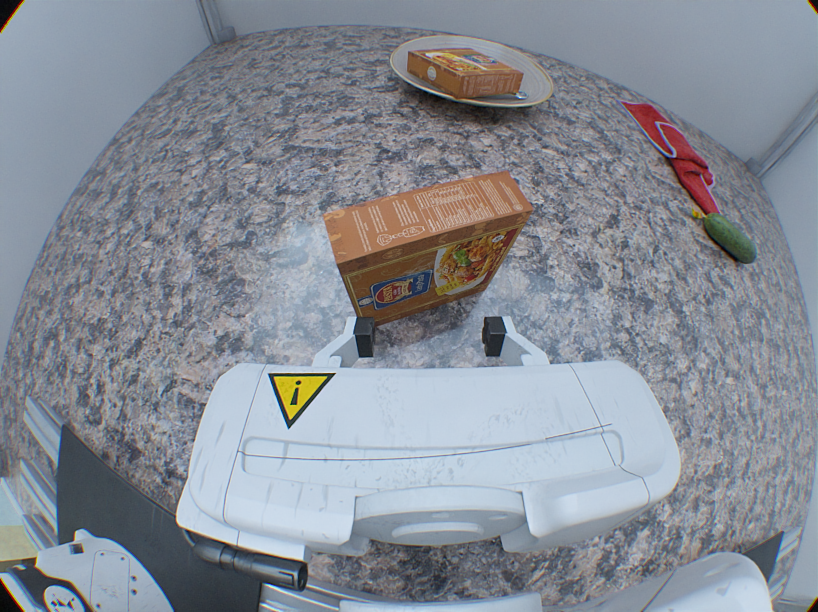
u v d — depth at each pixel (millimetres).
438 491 74
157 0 304
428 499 73
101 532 142
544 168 378
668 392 272
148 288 288
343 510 80
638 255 337
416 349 281
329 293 297
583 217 351
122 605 85
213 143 380
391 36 529
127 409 235
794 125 289
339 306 293
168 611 121
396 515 74
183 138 389
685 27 311
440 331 288
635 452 88
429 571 207
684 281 329
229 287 294
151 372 254
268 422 105
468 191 187
